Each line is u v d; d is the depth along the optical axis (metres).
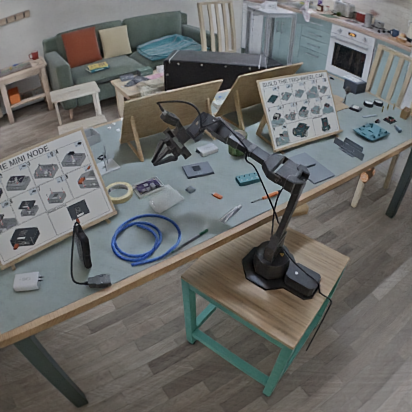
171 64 2.410
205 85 1.387
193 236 1.118
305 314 1.119
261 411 1.340
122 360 1.518
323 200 2.405
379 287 1.828
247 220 1.177
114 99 3.697
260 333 1.109
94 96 2.929
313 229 2.185
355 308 1.731
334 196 2.440
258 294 1.183
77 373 1.450
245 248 1.345
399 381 1.386
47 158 1.042
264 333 1.092
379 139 1.629
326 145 1.560
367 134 1.617
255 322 1.100
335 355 1.531
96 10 3.503
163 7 3.942
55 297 0.926
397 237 2.125
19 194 1.000
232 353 1.421
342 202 2.390
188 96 1.412
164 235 1.120
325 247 1.348
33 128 3.240
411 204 2.383
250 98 1.737
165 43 3.828
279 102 1.467
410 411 1.248
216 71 2.393
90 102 3.322
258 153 1.004
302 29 3.851
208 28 4.485
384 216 2.281
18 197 0.998
